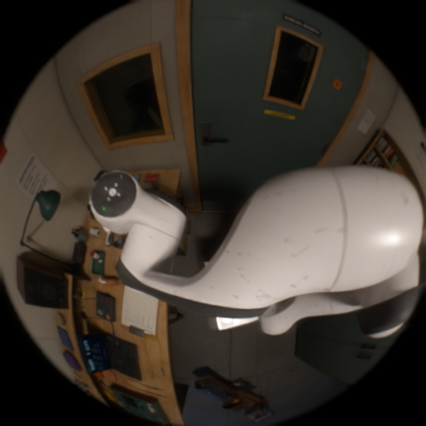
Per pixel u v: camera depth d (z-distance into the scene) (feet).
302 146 2.612
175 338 3.190
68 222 1.887
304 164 3.114
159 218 0.659
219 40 0.900
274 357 2.739
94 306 1.582
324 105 1.584
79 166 2.133
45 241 1.153
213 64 1.289
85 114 1.529
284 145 2.665
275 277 0.243
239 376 2.369
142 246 0.607
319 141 2.386
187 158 3.087
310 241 0.211
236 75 1.452
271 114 2.044
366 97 0.879
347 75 0.753
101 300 1.587
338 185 0.208
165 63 1.189
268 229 0.269
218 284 0.308
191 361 2.742
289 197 0.263
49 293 0.665
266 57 1.090
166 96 1.734
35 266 0.635
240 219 0.336
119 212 0.485
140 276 0.521
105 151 2.558
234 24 0.606
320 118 1.871
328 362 1.056
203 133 2.488
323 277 0.200
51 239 1.330
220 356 2.902
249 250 0.284
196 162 3.195
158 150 2.807
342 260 0.175
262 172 3.510
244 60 1.199
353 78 0.719
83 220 2.402
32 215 0.854
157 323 1.657
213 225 5.206
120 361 1.026
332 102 1.453
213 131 2.461
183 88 1.618
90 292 1.707
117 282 1.921
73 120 1.494
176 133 2.459
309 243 0.211
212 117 2.182
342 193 0.189
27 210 0.720
